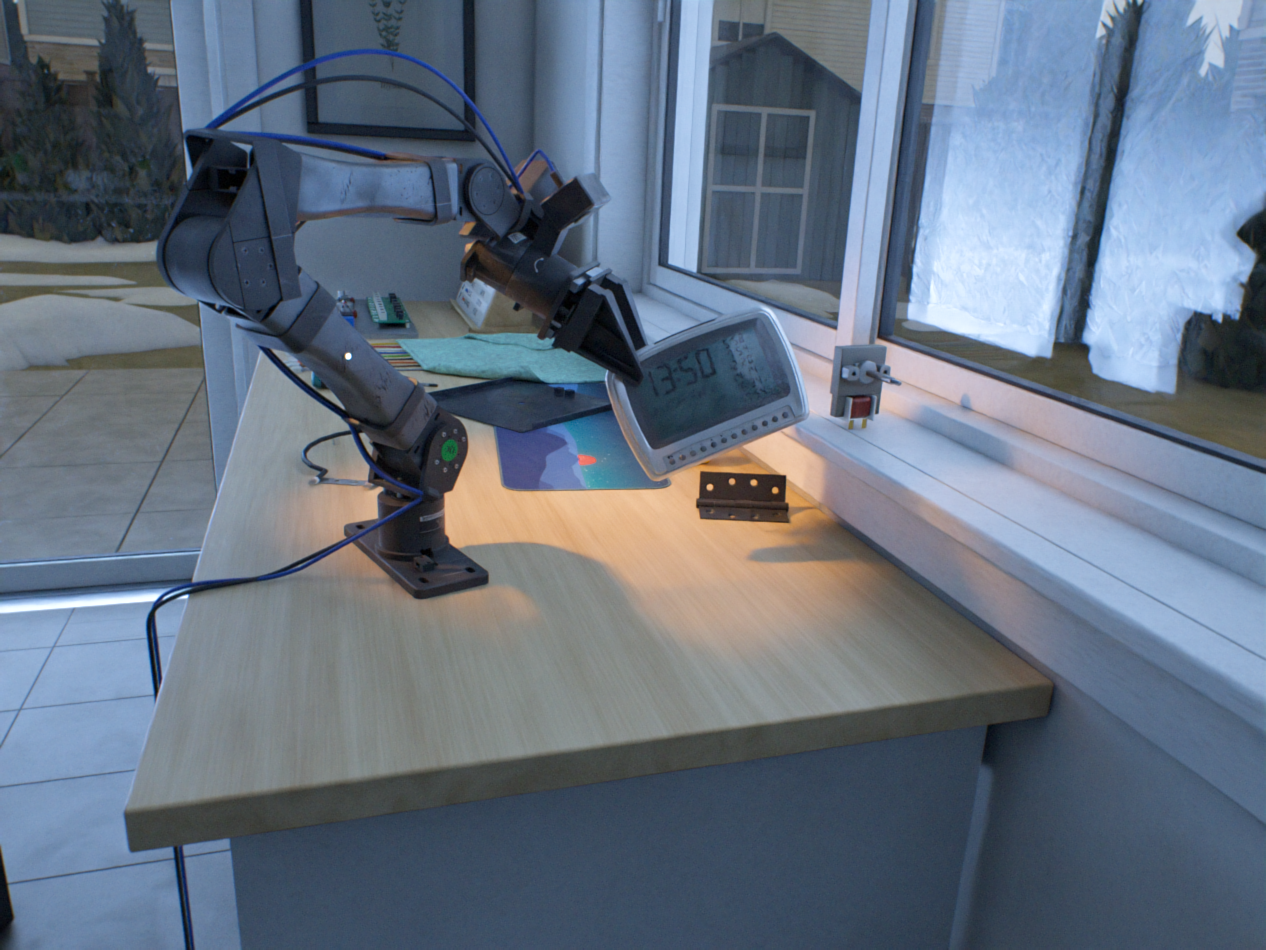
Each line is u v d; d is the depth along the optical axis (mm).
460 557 951
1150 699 682
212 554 956
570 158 2259
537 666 776
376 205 810
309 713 697
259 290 732
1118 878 737
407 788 641
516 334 2049
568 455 1321
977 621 886
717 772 780
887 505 998
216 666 754
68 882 1707
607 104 1984
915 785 850
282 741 663
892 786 843
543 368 1823
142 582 2841
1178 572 738
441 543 958
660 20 1914
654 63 1968
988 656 828
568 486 1197
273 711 698
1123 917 734
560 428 1449
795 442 1191
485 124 884
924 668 803
